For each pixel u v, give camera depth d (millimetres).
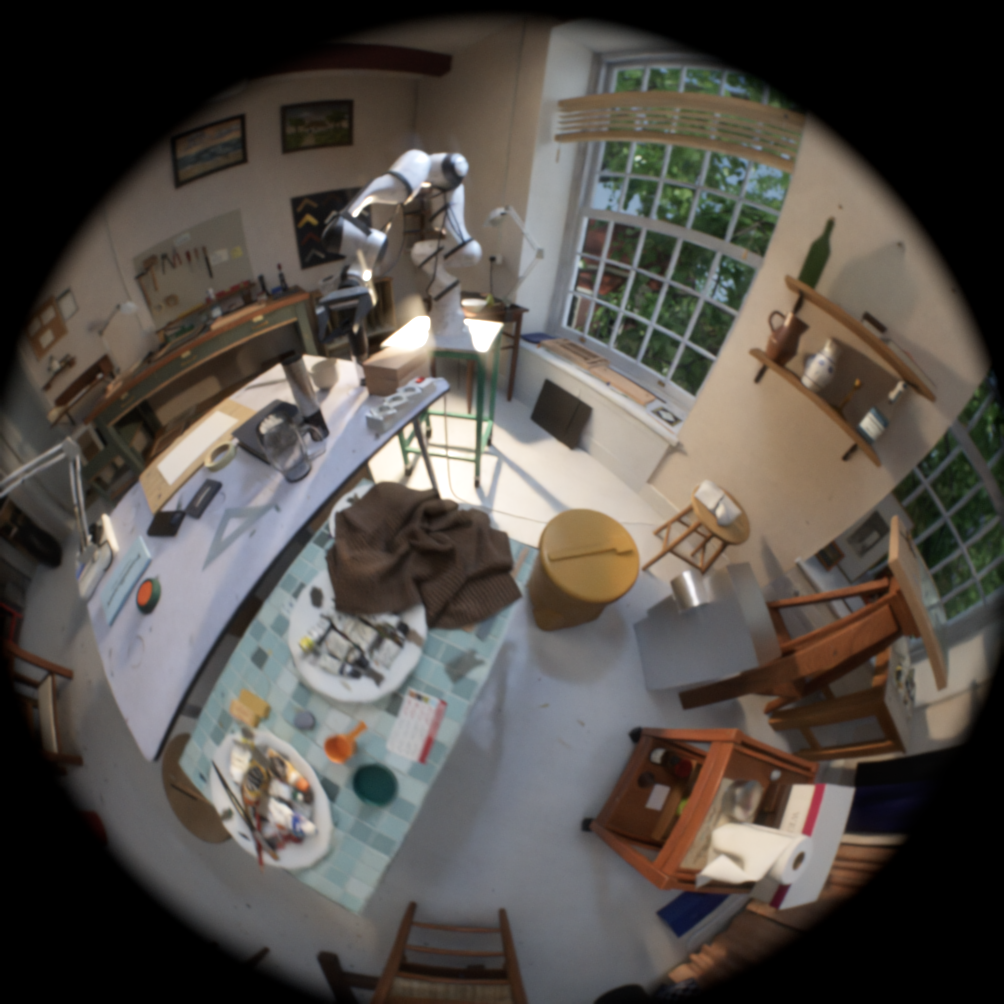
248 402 726
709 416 1048
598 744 865
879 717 322
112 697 480
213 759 220
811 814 187
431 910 405
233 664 343
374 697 345
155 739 183
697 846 296
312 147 667
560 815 696
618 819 599
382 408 646
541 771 803
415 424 847
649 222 905
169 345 958
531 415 1929
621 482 1666
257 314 1099
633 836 561
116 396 652
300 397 505
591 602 814
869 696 394
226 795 195
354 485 1035
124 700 189
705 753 706
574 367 1568
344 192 1163
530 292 1552
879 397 384
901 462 378
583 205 1098
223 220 740
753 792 326
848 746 449
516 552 534
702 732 555
